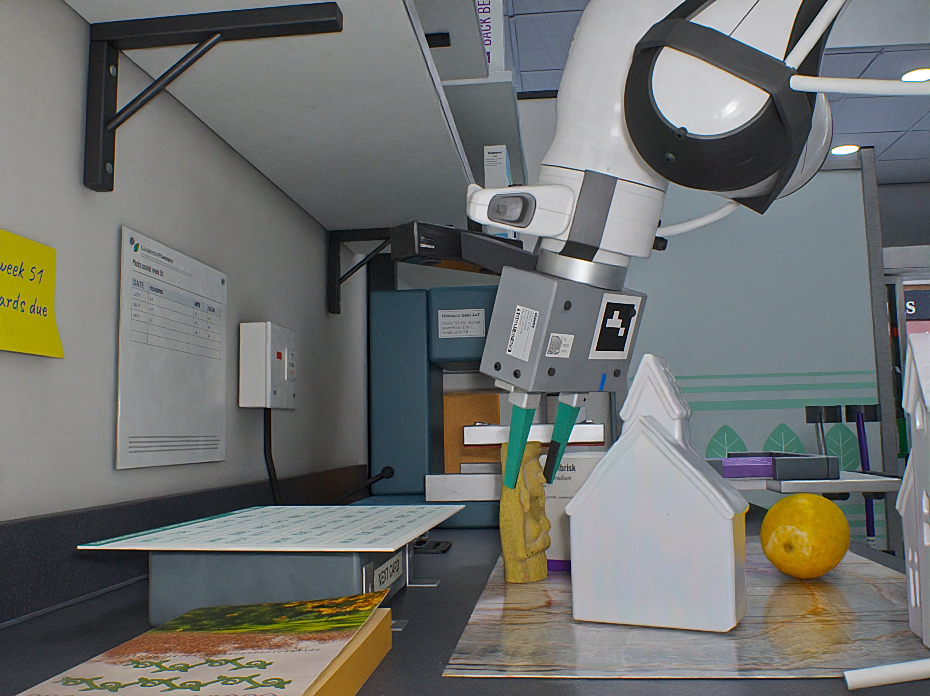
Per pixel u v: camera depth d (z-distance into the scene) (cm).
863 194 258.9
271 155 92.5
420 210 116.8
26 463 53.4
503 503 60.4
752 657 38.8
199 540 46.4
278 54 67.9
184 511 72.4
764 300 259.4
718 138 42.4
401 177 101.5
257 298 96.8
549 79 455.9
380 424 110.6
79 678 30.9
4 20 52.2
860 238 258.1
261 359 89.4
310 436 115.7
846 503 250.3
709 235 263.4
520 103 278.5
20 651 42.6
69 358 58.6
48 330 55.1
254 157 93.0
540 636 44.0
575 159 54.7
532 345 55.0
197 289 79.3
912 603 41.9
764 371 257.1
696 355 260.0
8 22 52.6
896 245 656.5
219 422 83.4
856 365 254.2
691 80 42.5
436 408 116.2
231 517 59.6
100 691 29.3
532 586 58.5
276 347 91.3
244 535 48.5
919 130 543.0
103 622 49.4
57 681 30.6
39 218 55.6
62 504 57.1
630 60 52.9
